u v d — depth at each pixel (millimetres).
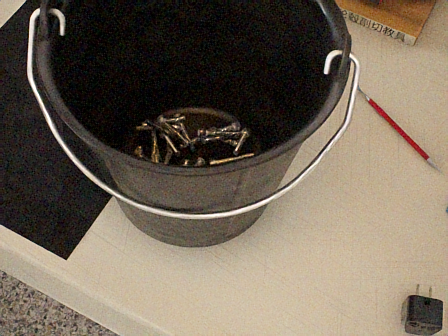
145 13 838
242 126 967
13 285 1651
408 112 1000
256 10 830
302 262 878
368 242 894
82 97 796
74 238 883
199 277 863
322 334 832
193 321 835
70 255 872
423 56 1054
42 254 872
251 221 871
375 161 957
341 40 701
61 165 937
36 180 924
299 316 842
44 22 692
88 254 874
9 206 903
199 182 676
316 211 915
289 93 852
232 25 862
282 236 895
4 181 922
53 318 1613
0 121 969
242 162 640
